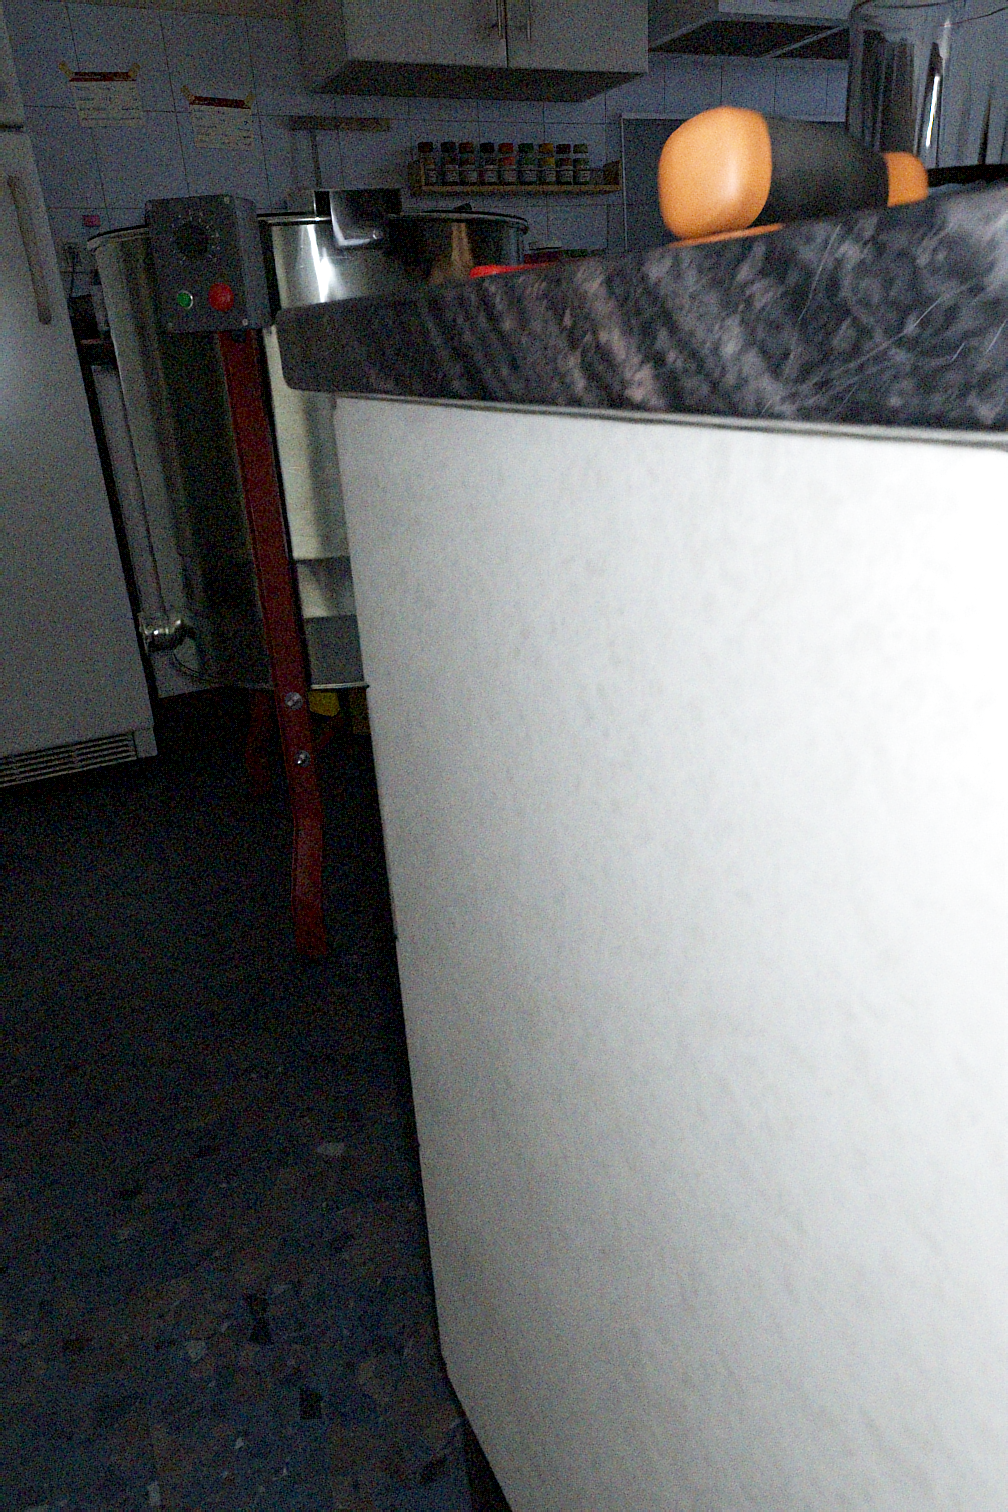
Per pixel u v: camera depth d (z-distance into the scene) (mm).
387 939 1661
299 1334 1014
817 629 250
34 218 1920
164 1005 1531
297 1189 1184
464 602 441
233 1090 1347
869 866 252
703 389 245
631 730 339
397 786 586
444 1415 931
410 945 635
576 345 290
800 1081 298
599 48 2610
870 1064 268
